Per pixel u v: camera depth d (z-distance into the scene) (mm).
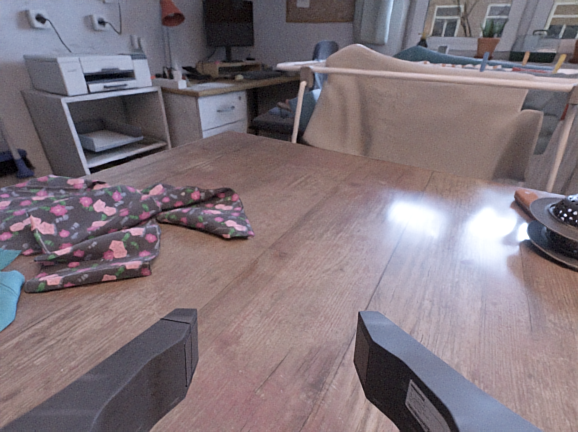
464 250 418
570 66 1623
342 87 873
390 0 1832
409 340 111
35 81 1393
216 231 424
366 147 925
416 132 827
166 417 227
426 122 804
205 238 430
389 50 2116
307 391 246
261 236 437
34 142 1534
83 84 1333
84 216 421
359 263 389
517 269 385
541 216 412
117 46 1741
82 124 1668
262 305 324
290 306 324
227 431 220
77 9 1533
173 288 343
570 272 382
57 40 1499
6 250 390
